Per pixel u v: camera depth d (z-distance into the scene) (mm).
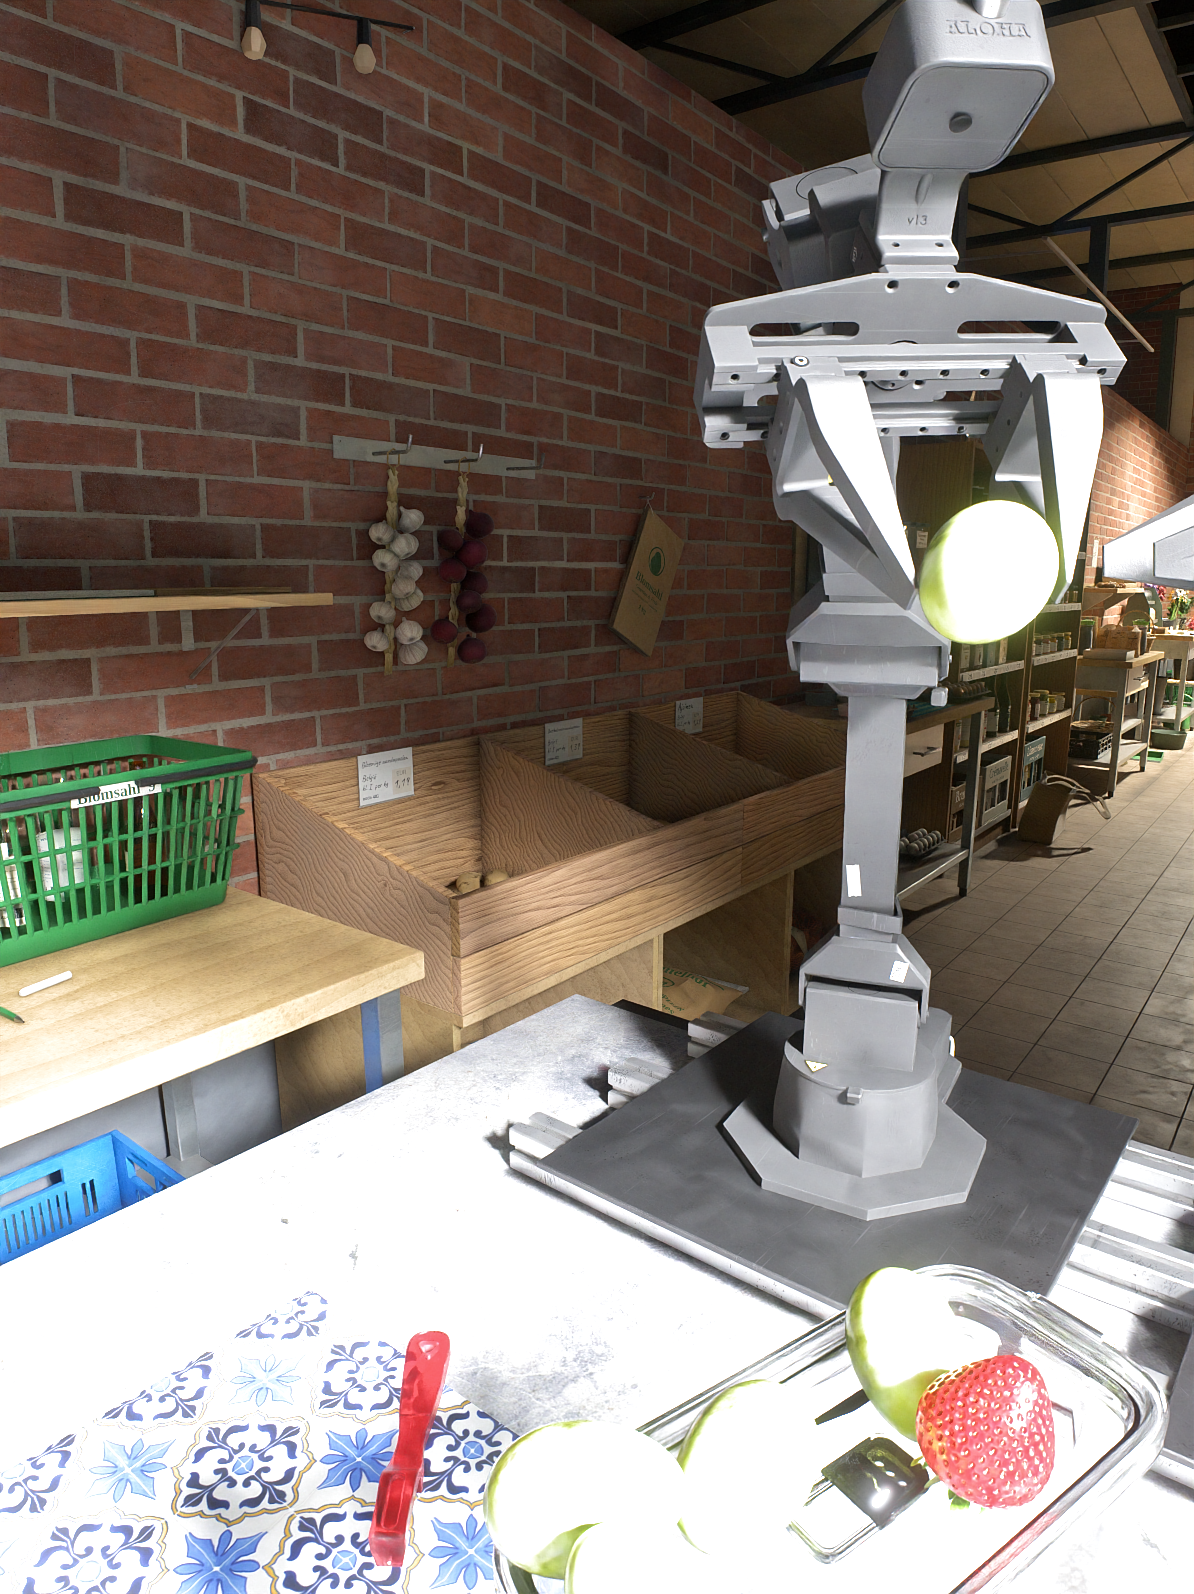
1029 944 3470
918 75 279
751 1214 747
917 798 4263
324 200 1863
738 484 3167
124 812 1732
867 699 722
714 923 2745
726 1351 671
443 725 2308
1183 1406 556
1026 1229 724
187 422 1719
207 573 1795
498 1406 623
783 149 6884
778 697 3575
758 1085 922
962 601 289
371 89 1905
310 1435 597
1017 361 341
